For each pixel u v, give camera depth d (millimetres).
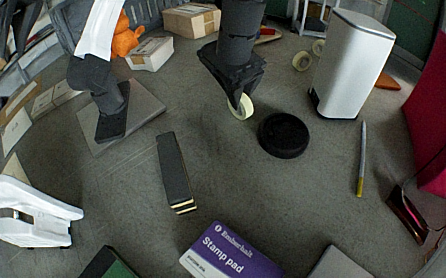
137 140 363
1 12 68
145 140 362
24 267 171
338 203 269
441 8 954
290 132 335
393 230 225
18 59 1158
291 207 273
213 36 658
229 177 309
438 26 1293
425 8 1323
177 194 234
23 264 174
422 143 281
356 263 199
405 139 339
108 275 189
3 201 131
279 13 2695
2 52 99
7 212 114
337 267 200
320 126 370
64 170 320
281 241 242
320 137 353
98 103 352
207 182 305
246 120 386
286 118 357
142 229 257
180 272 220
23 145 367
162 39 541
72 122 408
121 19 511
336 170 306
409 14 1682
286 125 345
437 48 214
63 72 603
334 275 194
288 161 323
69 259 213
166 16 664
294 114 393
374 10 2011
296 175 306
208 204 282
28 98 521
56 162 332
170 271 220
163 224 262
